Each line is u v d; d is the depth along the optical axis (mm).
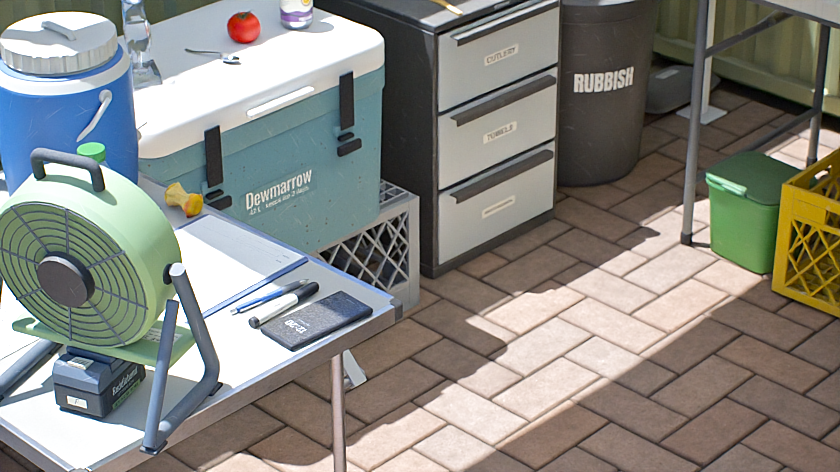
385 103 3988
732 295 4028
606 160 4452
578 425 3579
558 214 4360
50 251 2274
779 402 3643
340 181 3610
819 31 4752
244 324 2583
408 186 4030
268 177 3451
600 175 4470
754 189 4032
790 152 4658
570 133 4396
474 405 3643
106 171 2259
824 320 3921
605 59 4294
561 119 4380
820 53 4419
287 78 3394
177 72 3403
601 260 4162
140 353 2336
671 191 4464
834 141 4715
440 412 3622
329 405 3646
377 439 3540
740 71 4948
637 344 3844
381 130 4031
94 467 2277
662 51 5125
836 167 4057
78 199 2215
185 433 2380
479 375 3739
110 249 2221
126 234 2217
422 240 4061
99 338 2338
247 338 2550
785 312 3953
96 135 2814
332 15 3657
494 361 3794
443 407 3638
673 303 3991
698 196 4440
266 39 3543
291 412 3624
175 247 2285
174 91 3326
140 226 2238
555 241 4242
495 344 3846
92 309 2310
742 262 4124
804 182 3940
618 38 4276
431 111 3885
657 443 3530
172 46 3515
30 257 2298
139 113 3242
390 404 3647
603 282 4075
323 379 3728
